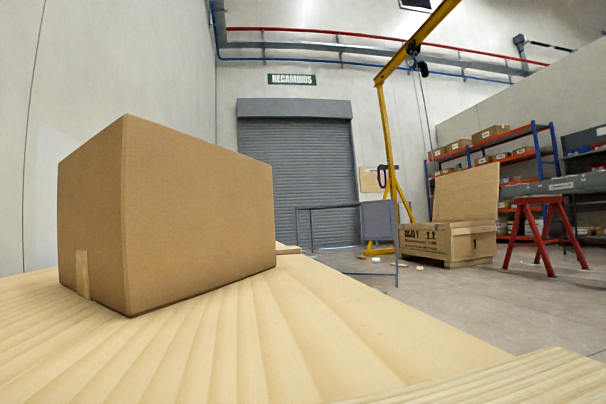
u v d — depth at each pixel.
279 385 0.108
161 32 1.492
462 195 2.712
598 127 2.359
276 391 0.103
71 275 0.282
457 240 2.164
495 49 5.856
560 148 2.891
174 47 1.829
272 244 0.440
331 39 5.424
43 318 0.187
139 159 0.218
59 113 0.613
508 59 5.876
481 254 2.180
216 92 5.130
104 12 0.805
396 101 5.448
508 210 3.332
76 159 0.276
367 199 5.235
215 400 0.098
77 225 0.267
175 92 1.905
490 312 1.117
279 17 5.362
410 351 0.125
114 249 0.208
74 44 0.655
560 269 1.667
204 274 0.285
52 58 0.569
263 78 5.237
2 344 0.135
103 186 0.224
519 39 5.710
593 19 6.409
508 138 3.524
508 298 1.260
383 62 5.494
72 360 0.125
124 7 0.959
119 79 0.965
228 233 0.331
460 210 2.714
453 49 5.573
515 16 6.033
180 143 0.265
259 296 0.267
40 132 0.544
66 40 0.617
